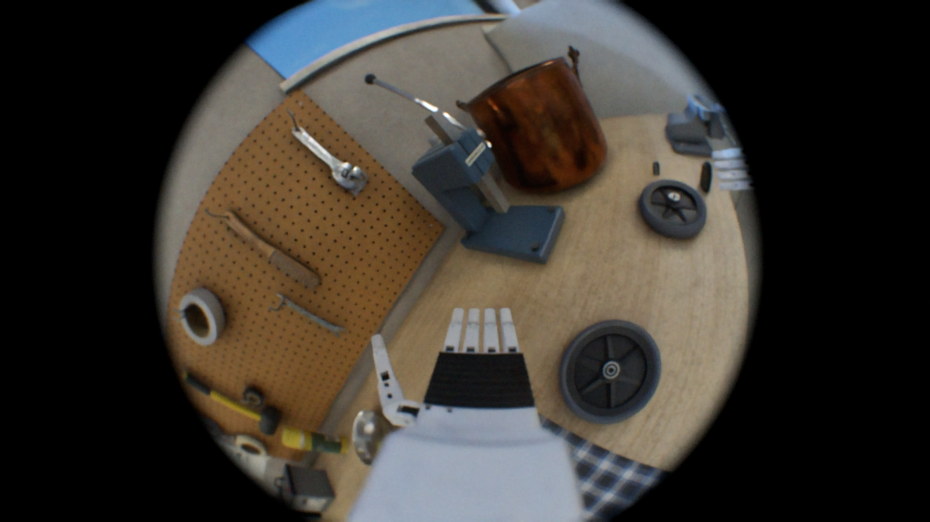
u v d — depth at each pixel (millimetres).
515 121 326
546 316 302
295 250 320
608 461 102
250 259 254
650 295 198
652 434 88
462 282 481
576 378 200
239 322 237
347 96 323
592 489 82
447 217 579
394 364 450
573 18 254
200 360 138
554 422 188
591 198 369
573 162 350
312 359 360
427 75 429
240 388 213
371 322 457
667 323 159
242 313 243
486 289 421
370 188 403
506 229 440
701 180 164
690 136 186
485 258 480
